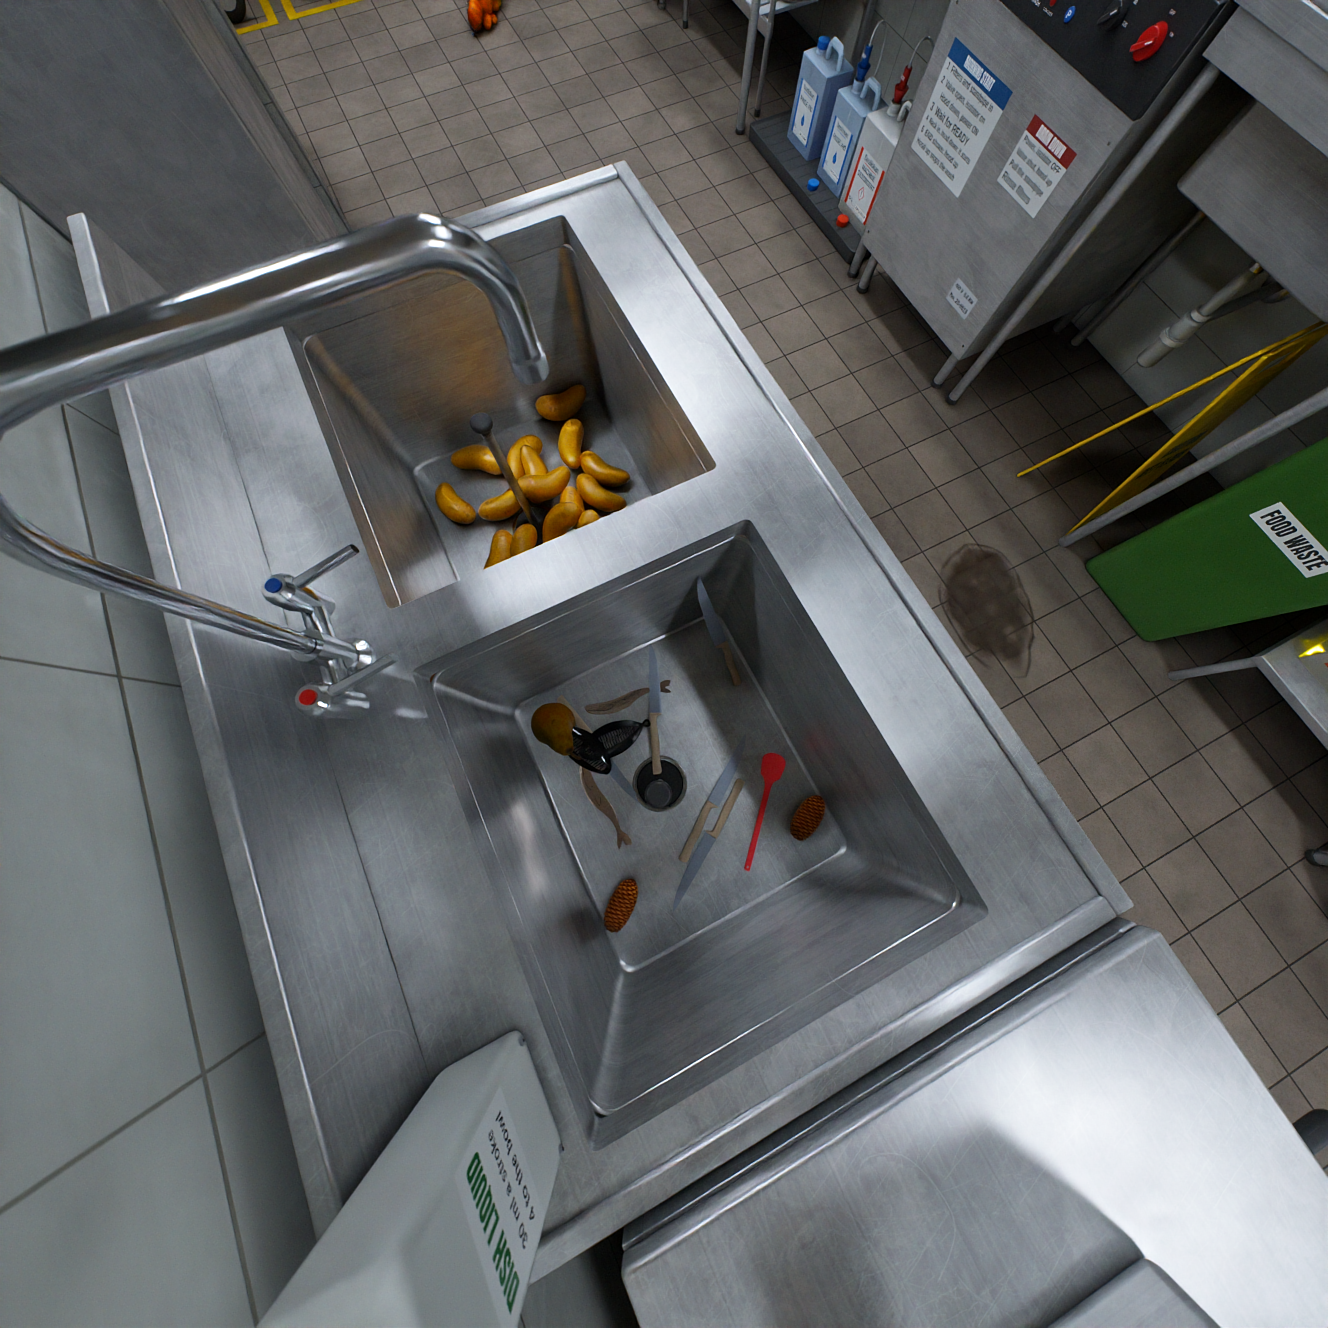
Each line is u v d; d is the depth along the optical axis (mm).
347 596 466
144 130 920
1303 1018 1131
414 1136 281
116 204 985
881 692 443
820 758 631
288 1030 282
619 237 589
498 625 459
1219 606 1159
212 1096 259
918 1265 317
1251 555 1061
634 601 562
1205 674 1260
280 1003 286
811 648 493
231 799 316
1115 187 996
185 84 894
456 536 816
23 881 227
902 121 1499
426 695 455
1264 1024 1127
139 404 404
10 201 419
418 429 785
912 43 1735
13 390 161
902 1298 313
